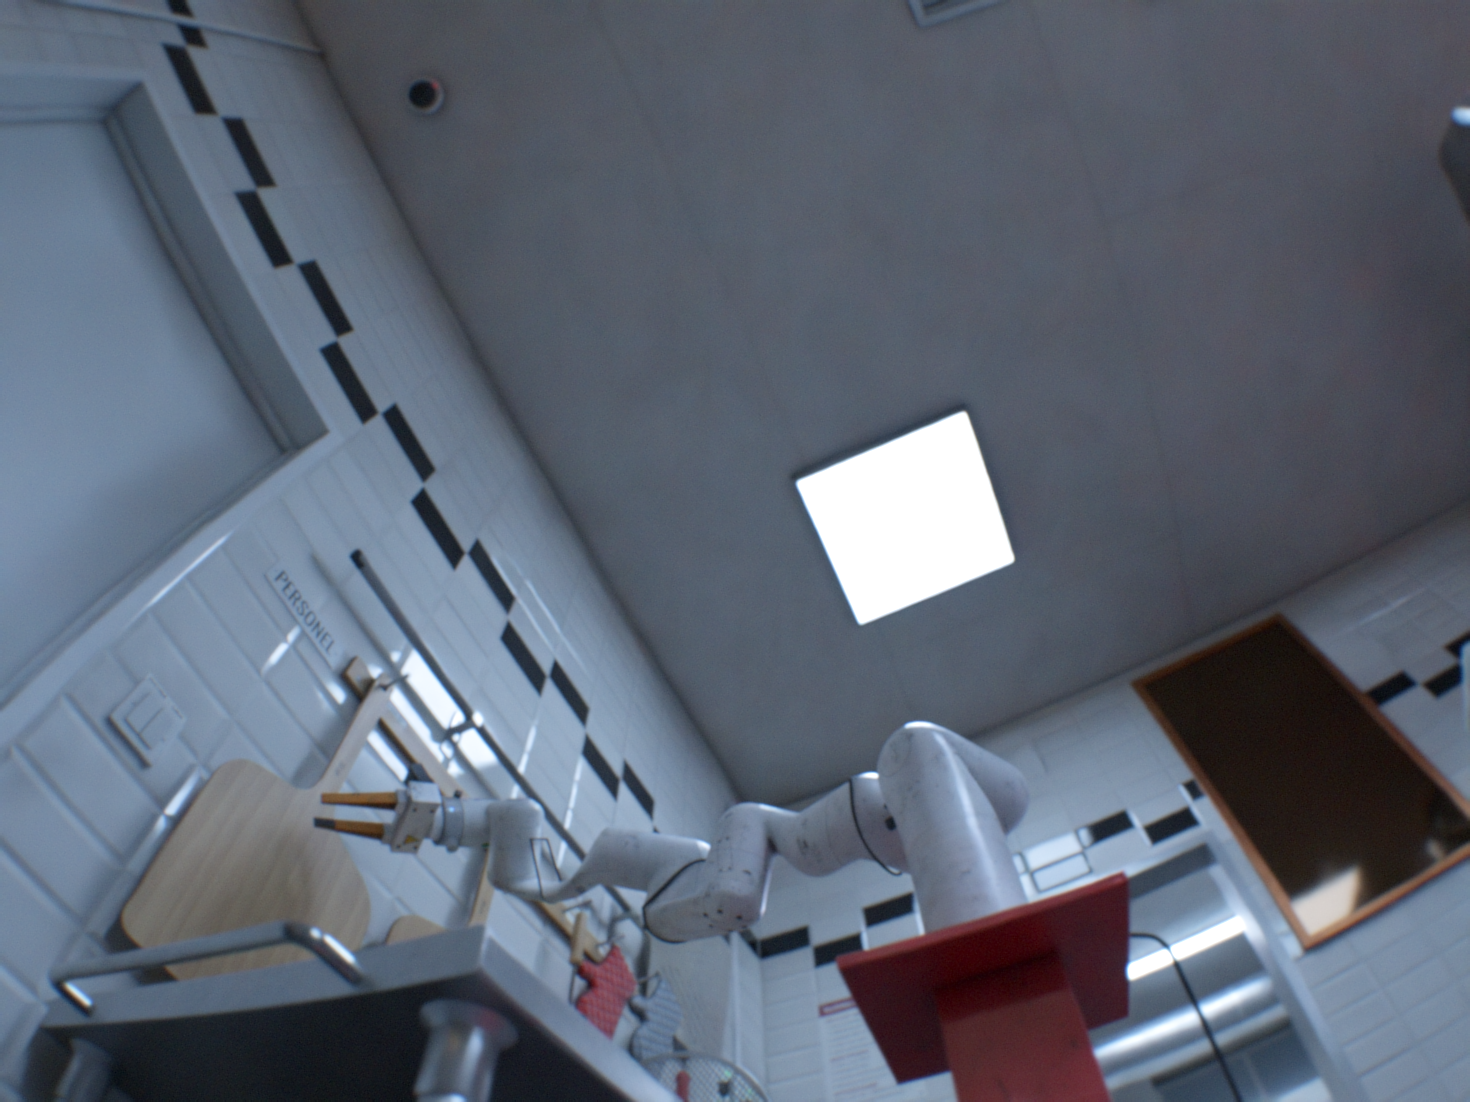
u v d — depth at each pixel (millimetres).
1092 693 3012
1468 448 2603
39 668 751
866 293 2352
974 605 2846
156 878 723
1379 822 1906
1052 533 2726
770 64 2047
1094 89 2069
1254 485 2661
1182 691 2775
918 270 2323
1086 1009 569
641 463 2576
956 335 2413
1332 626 2635
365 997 436
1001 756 2963
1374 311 2358
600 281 2315
